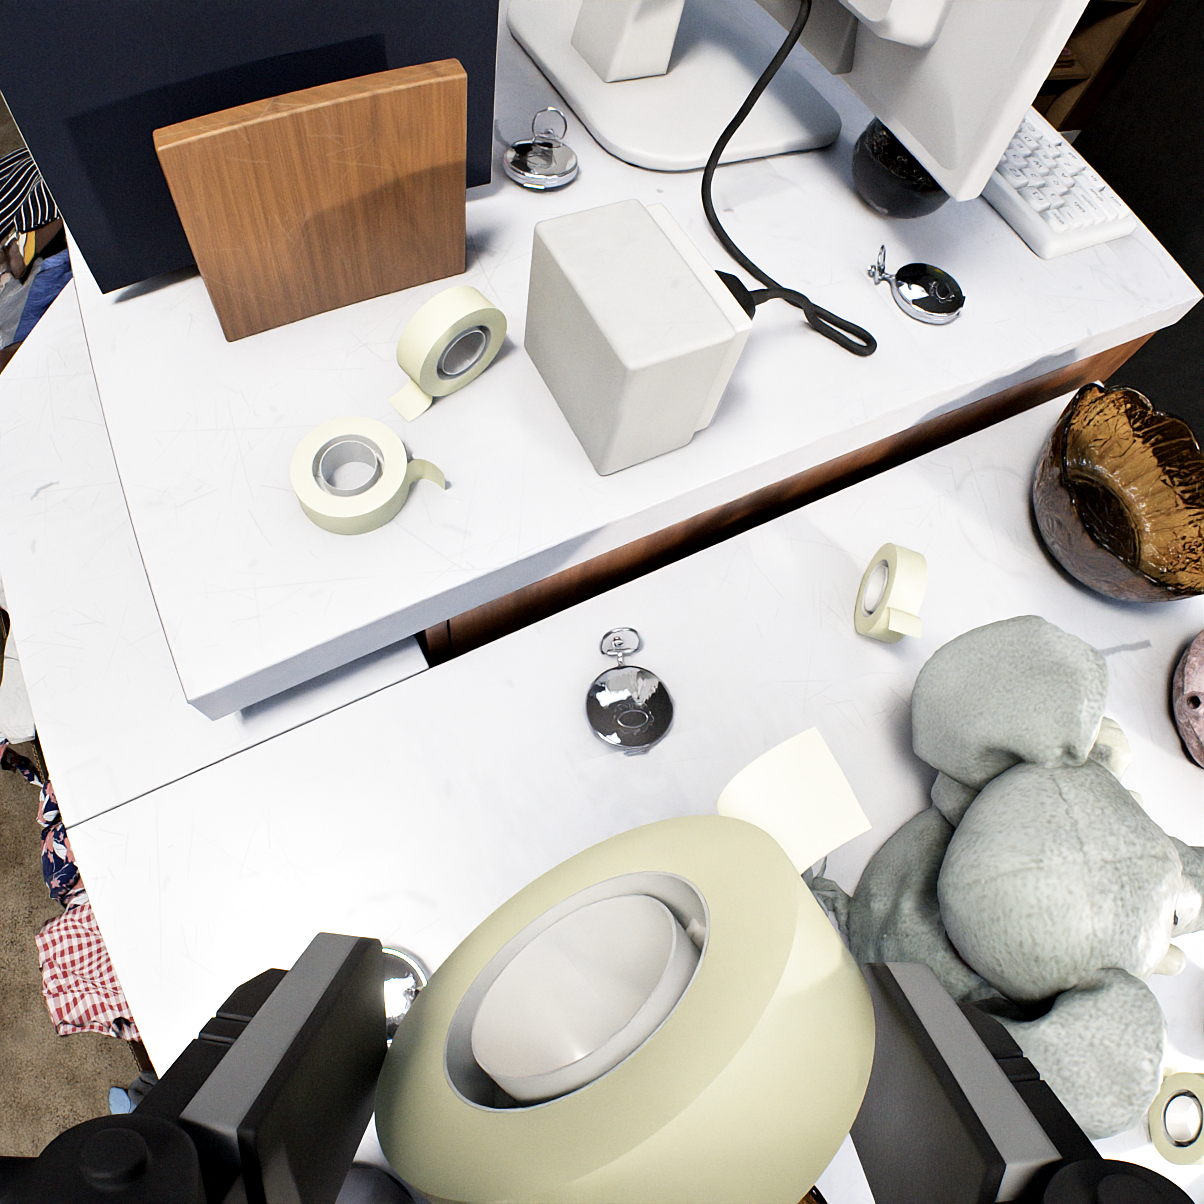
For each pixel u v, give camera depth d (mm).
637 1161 59
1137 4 1426
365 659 427
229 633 351
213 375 397
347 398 402
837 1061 69
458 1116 73
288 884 381
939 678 338
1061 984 242
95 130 304
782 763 106
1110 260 537
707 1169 60
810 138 508
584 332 342
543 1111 68
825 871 418
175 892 371
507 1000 93
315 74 334
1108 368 609
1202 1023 409
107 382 388
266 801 394
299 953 370
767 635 462
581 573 443
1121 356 593
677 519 439
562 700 433
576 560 421
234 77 316
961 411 513
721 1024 66
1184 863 271
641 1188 59
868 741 448
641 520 414
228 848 383
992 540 508
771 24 586
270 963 366
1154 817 454
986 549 505
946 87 335
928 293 466
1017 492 526
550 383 408
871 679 461
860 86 397
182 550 362
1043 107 1755
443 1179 66
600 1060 72
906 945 338
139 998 350
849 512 499
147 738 396
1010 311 493
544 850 405
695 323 330
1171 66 882
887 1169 71
